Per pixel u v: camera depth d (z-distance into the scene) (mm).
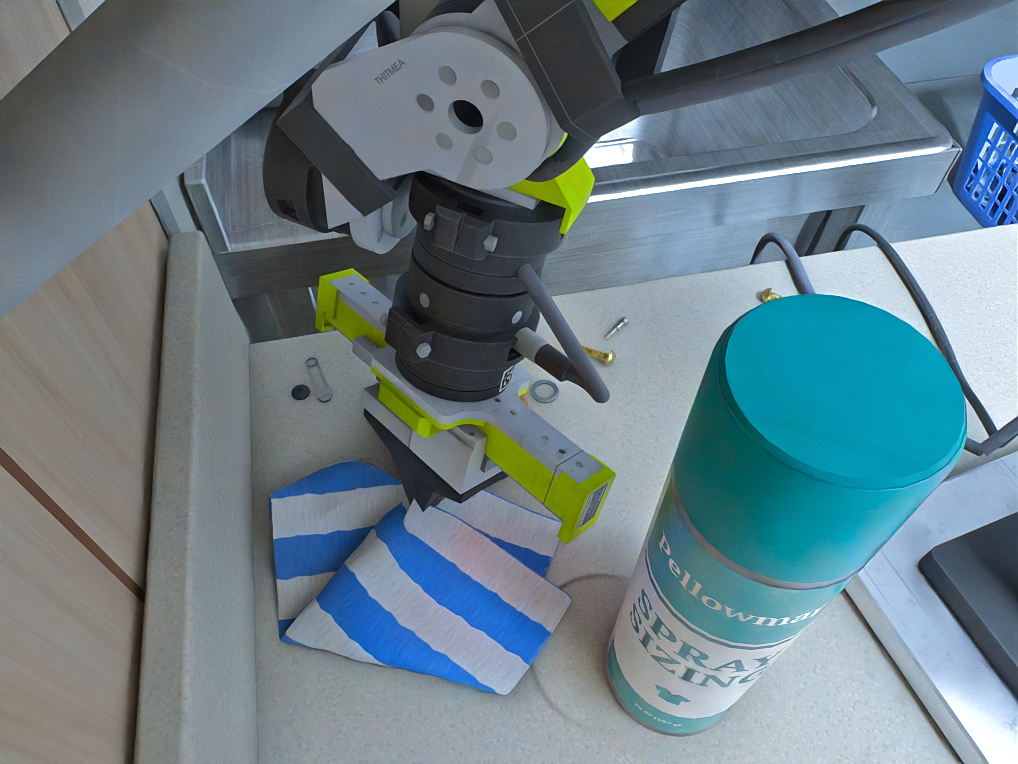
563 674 380
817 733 364
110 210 68
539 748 359
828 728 366
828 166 596
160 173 66
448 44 220
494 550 410
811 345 196
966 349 509
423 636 378
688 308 529
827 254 563
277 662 382
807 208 628
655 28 245
